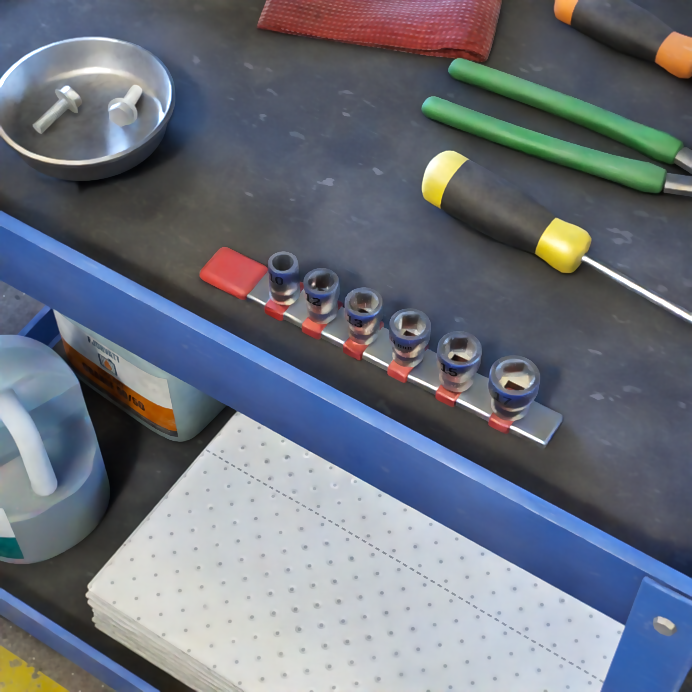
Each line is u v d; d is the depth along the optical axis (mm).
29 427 1256
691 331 753
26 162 808
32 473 1297
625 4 873
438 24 884
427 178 783
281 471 1385
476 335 752
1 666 1529
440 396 721
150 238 794
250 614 1292
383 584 1310
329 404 670
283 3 903
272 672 1258
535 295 768
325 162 829
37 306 1829
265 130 845
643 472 700
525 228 767
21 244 739
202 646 1274
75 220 802
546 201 810
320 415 684
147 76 843
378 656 1267
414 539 1339
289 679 1254
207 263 773
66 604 1386
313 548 1333
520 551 667
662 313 760
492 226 774
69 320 1438
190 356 720
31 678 1521
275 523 1350
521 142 824
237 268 770
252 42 892
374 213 805
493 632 1281
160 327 715
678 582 610
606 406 724
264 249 789
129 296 710
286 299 749
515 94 851
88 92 844
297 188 816
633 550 619
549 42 891
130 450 1494
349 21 895
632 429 715
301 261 783
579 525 626
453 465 646
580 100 843
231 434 1411
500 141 830
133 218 803
